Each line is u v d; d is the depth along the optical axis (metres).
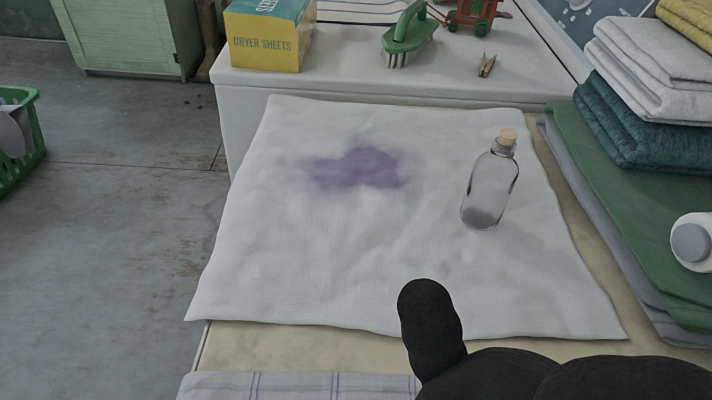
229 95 0.614
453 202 0.438
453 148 0.512
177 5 2.236
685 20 0.414
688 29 0.405
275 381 0.292
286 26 0.561
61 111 2.110
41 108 2.117
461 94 0.611
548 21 0.756
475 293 0.356
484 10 0.722
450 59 0.670
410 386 0.296
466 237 0.403
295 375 0.296
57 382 1.158
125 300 1.353
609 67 0.441
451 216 0.423
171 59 2.280
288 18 0.558
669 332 0.330
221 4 2.360
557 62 0.686
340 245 0.383
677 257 0.346
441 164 0.484
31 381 1.156
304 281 0.353
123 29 2.183
